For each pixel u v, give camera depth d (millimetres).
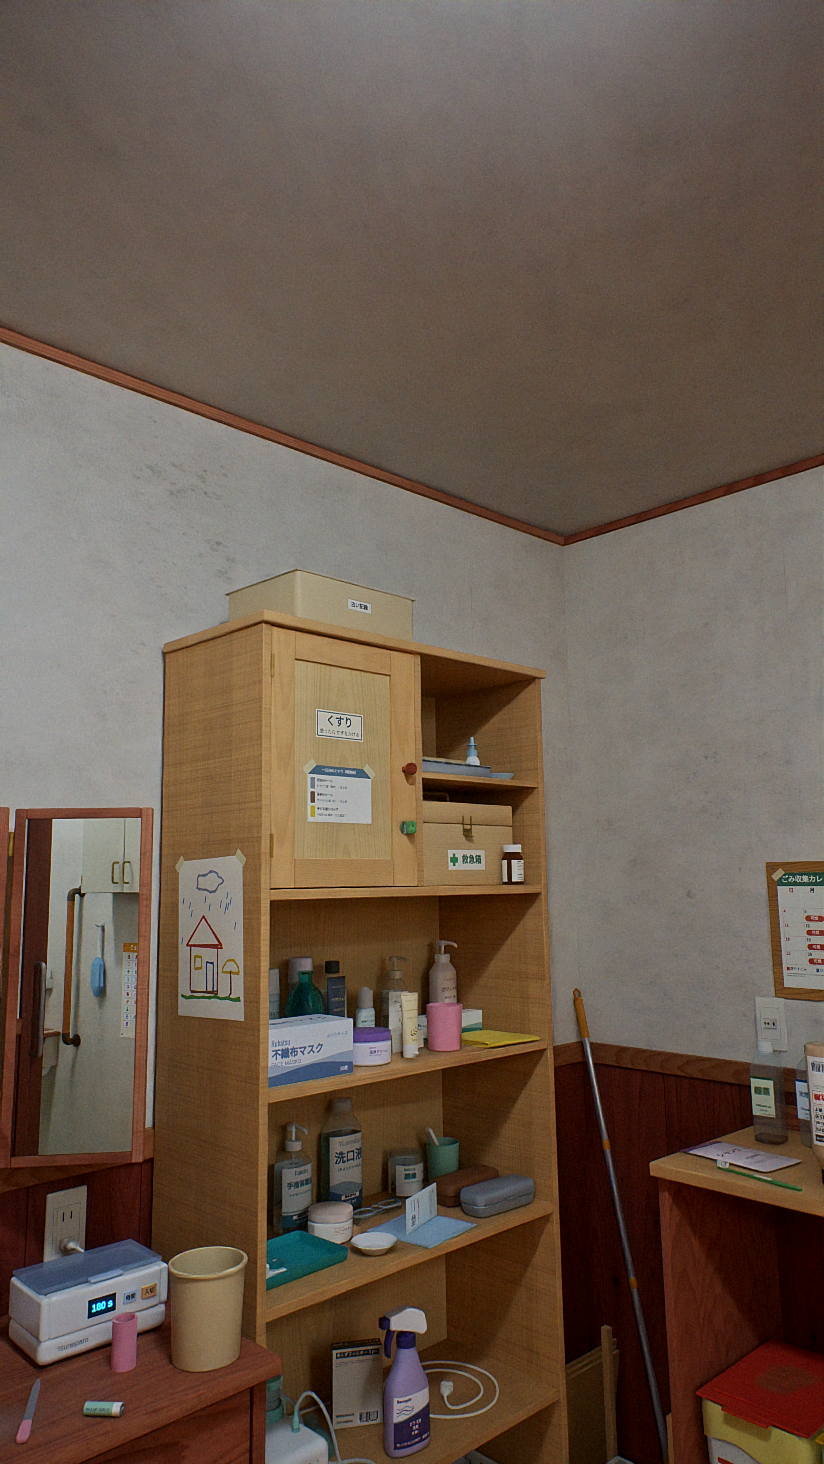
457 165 1401
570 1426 2352
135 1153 1582
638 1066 2567
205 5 1150
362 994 2073
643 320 1790
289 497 2214
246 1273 1580
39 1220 1666
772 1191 1838
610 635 2764
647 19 1177
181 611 1989
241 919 1672
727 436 2262
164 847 1870
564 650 2862
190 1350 1401
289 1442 1677
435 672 2134
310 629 1761
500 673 2154
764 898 2382
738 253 1607
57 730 1784
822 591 2347
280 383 1991
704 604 2564
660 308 1754
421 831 1914
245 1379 1395
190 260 1602
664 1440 2381
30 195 1454
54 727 1781
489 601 2654
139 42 1198
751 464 2417
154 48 1206
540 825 2164
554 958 2678
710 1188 1923
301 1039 1697
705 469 2440
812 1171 1953
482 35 1193
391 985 2231
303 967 1965
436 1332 2212
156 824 1899
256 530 2141
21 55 1217
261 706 1686
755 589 2467
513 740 2239
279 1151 1980
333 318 1767
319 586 1835
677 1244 2024
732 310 1765
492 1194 1979
